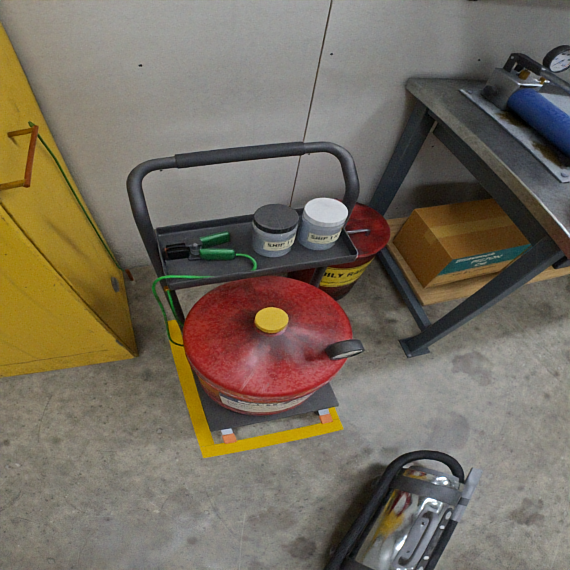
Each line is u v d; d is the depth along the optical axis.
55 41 0.658
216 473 1.198
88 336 1.068
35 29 0.621
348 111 1.050
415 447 1.276
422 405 1.364
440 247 1.253
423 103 0.944
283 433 1.287
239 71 0.851
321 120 1.066
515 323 1.572
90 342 1.116
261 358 0.807
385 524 0.943
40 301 0.816
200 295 1.563
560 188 0.743
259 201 1.381
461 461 1.249
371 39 0.818
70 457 1.186
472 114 0.873
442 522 0.929
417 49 0.865
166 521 1.094
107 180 1.105
